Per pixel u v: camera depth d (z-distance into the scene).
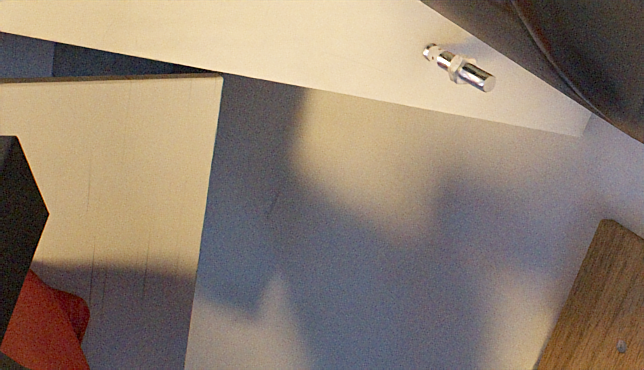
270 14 0.386
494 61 0.525
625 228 0.611
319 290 0.840
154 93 0.489
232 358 0.918
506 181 0.704
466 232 0.724
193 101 0.511
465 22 0.133
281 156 0.926
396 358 0.752
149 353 0.557
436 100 0.497
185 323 0.571
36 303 0.449
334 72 0.428
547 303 0.654
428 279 0.743
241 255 0.942
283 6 0.390
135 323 0.540
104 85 0.464
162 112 0.497
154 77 0.490
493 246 0.701
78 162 0.469
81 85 0.454
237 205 0.966
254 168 0.957
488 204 0.713
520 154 0.700
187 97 0.506
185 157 0.521
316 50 0.414
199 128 0.521
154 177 0.510
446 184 0.750
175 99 0.501
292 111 0.928
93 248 0.496
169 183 0.520
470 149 0.739
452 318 0.716
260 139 0.959
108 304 0.519
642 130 0.135
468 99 0.519
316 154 0.885
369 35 0.437
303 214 0.880
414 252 0.761
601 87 0.118
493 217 0.707
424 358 0.729
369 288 0.792
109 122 0.474
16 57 0.951
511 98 0.553
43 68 0.979
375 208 0.807
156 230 0.525
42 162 0.453
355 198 0.830
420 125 0.787
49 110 0.446
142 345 0.550
